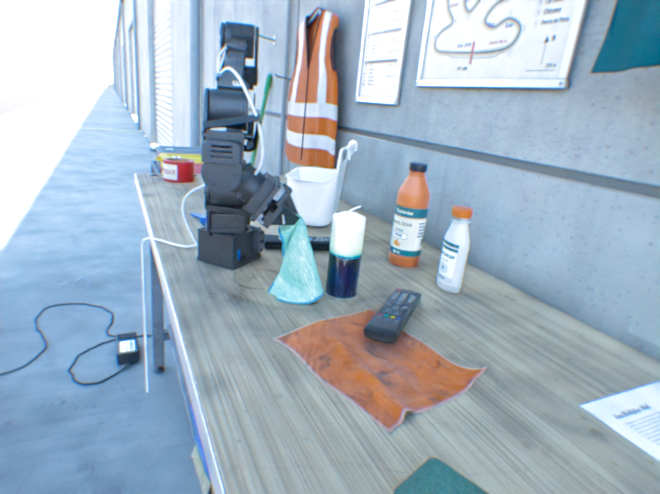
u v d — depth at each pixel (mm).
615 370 630
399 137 1255
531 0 834
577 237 780
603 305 745
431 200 1135
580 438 487
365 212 1417
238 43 915
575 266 786
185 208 1262
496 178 938
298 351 600
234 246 842
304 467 413
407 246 940
